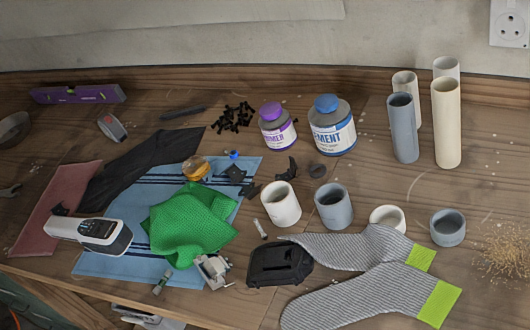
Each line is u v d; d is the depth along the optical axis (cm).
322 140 94.0
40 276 94.6
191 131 110.2
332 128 90.9
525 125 94.7
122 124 118.2
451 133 83.4
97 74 125.3
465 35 88.7
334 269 82.7
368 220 87.2
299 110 107.8
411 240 82.1
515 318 72.9
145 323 150.8
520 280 76.2
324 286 81.1
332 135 92.4
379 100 105.4
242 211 93.4
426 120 99.5
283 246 81.9
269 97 112.6
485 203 85.4
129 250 92.8
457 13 85.1
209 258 85.0
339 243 84.8
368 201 89.7
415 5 86.2
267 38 102.8
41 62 130.0
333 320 76.7
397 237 80.3
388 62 99.8
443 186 88.9
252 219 91.8
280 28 99.4
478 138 94.4
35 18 110.0
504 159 90.4
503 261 78.5
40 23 111.2
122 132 112.4
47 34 114.2
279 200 90.6
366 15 91.1
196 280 85.9
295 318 78.0
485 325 73.0
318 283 81.6
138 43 113.8
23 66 133.9
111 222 89.7
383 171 93.2
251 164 100.3
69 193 106.3
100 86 122.3
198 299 83.7
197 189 98.0
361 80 103.6
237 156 102.1
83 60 124.6
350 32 95.7
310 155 98.9
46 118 128.6
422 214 86.1
